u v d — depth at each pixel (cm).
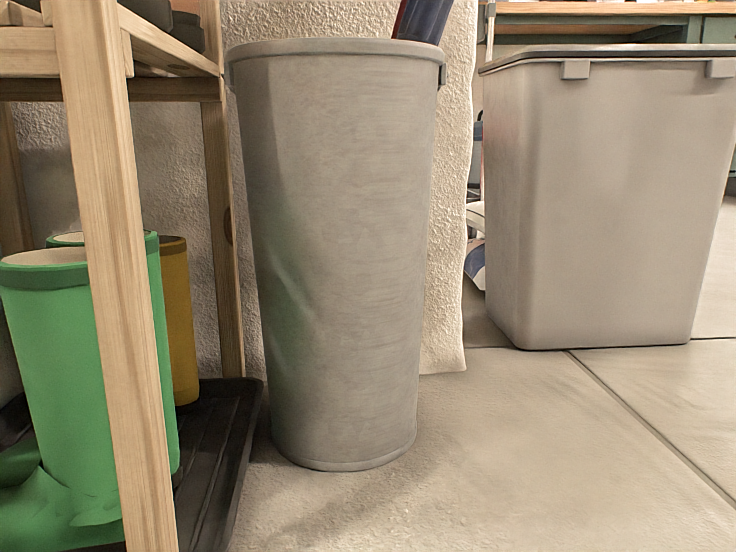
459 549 52.8
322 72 51.9
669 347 100.2
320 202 55.5
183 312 72.7
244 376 84.9
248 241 83.4
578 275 95.0
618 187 90.9
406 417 67.2
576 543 53.5
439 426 74.4
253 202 60.5
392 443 66.2
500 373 90.2
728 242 188.3
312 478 63.6
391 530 55.3
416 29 57.1
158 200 80.6
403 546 53.2
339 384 61.4
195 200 81.0
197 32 58.8
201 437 70.7
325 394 61.9
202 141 79.0
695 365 92.6
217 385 82.1
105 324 37.8
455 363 90.8
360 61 51.9
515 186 94.1
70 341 44.0
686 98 87.6
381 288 59.3
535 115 86.6
